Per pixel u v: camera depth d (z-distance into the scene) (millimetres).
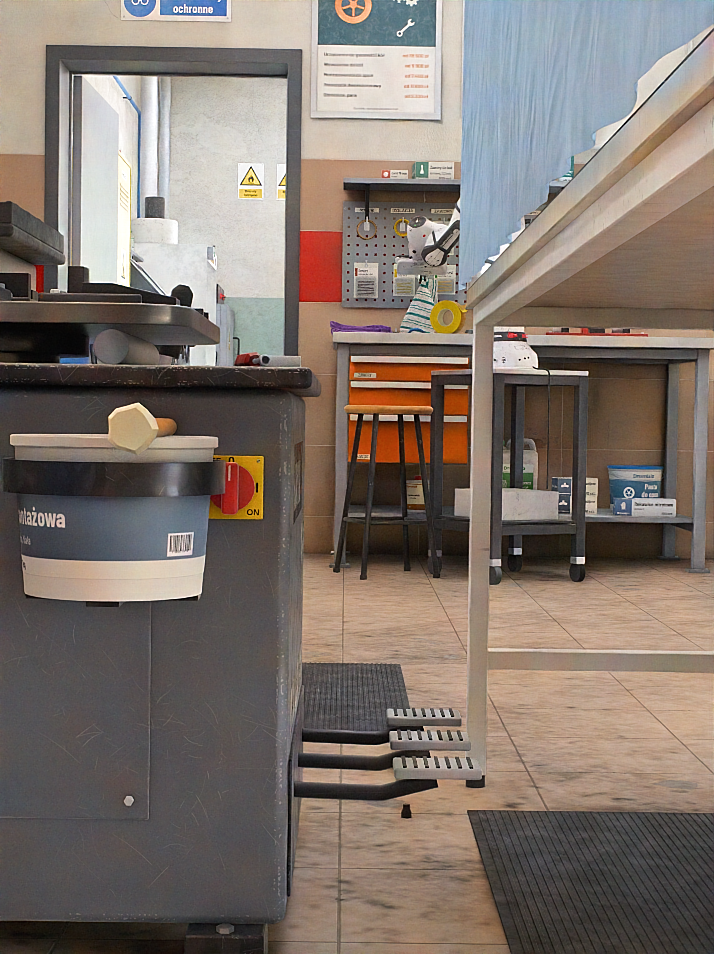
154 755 1729
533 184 1634
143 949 1817
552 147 1426
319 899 2016
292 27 7096
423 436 6489
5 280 2086
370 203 7106
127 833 1732
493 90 2083
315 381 1899
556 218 1515
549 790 2631
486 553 2627
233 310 13211
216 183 13178
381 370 6479
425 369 6480
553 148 1423
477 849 2263
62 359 5987
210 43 7095
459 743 1992
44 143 7105
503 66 1949
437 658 4069
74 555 1504
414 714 2158
